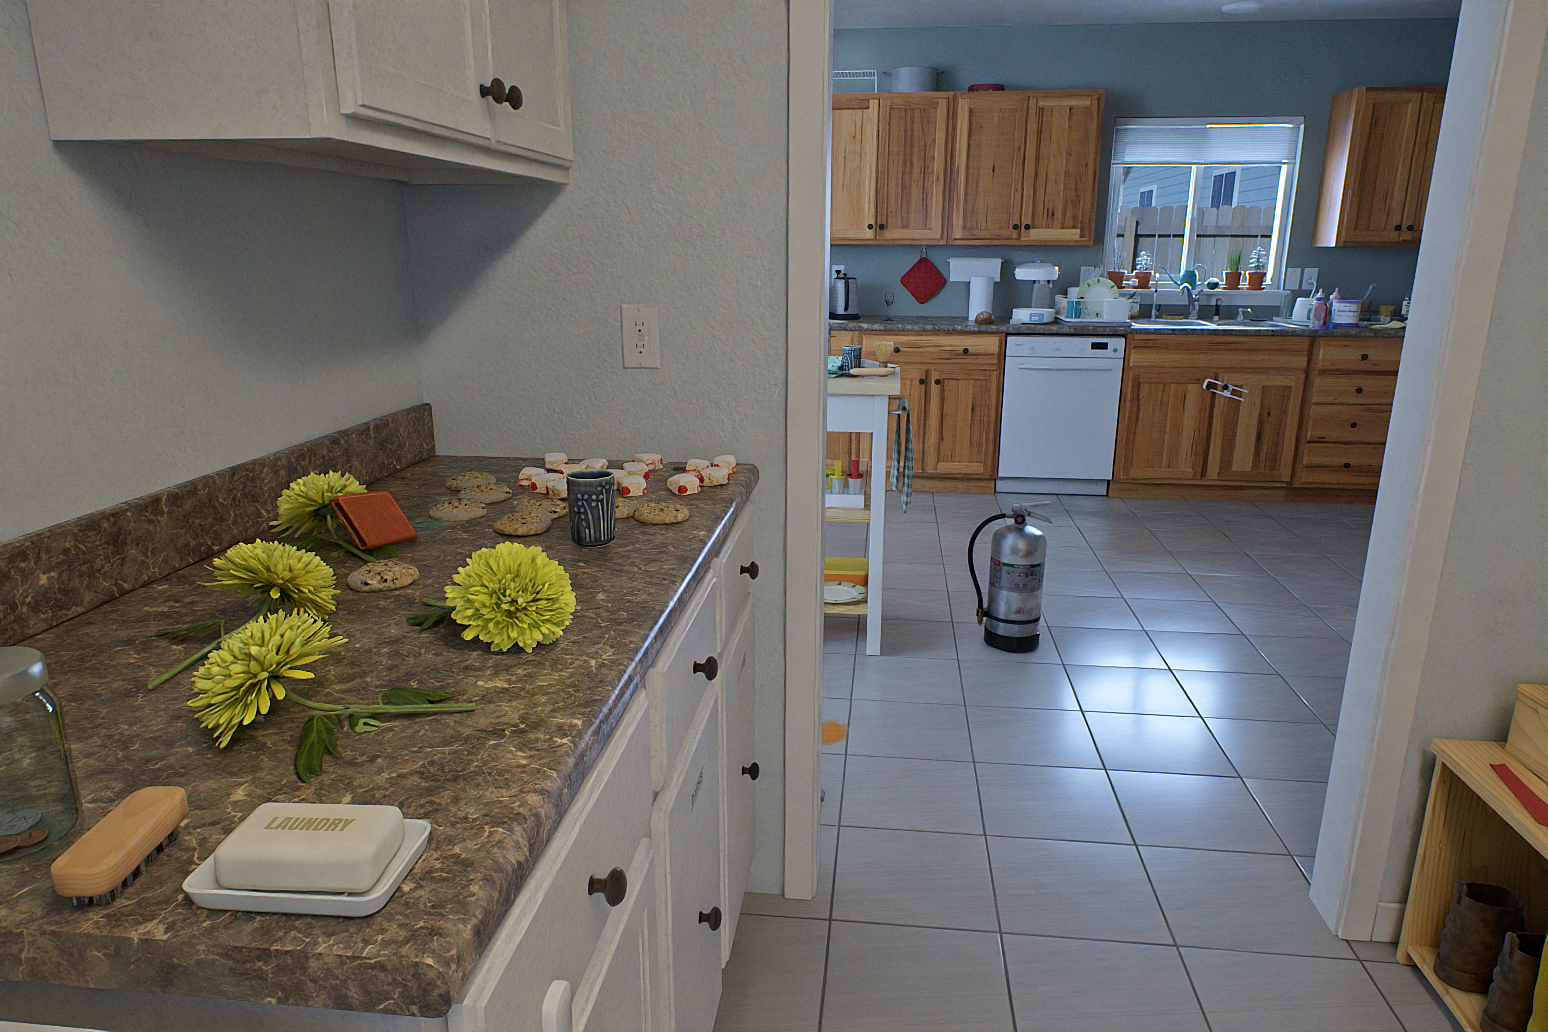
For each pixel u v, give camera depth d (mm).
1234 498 5259
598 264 1742
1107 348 5047
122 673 911
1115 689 3005
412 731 805
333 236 1531
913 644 3338
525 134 1441
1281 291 5412
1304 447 5077
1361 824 1852
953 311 5679
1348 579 4015
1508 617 1732
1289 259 5410
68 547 1030
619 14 1629
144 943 565
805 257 1687
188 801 702
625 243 1727
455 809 694
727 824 1594
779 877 2037
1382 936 1909
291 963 557
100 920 579
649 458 1736
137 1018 601
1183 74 5226
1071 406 5149
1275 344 4941
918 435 5259
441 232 1758
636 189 1701
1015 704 2903
